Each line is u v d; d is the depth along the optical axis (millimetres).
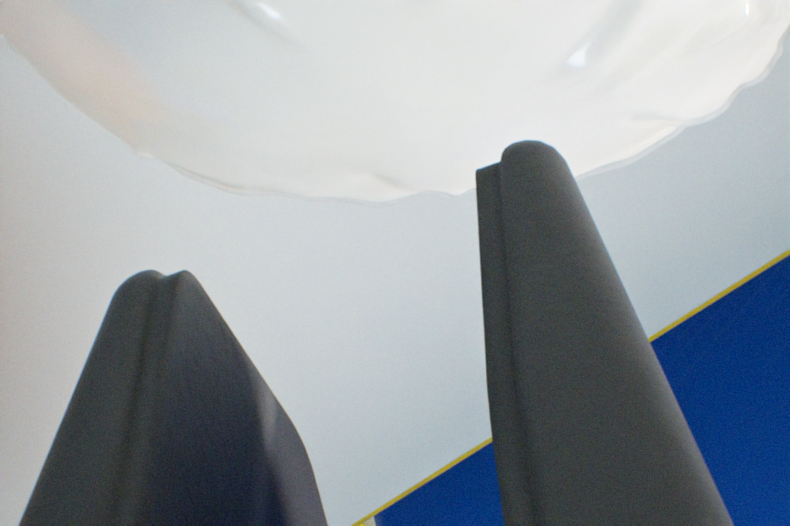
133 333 60
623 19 103
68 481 56
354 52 103
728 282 206
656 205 195
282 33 101
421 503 334
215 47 104
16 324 199
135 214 188
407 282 201
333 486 229
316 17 100
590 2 102
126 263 193
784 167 193
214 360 64
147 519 54
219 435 62
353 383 213
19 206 185
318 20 100
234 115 110
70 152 180
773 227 200
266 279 198
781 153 191
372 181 123
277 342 206
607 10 103
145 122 116
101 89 113
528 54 104
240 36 102
